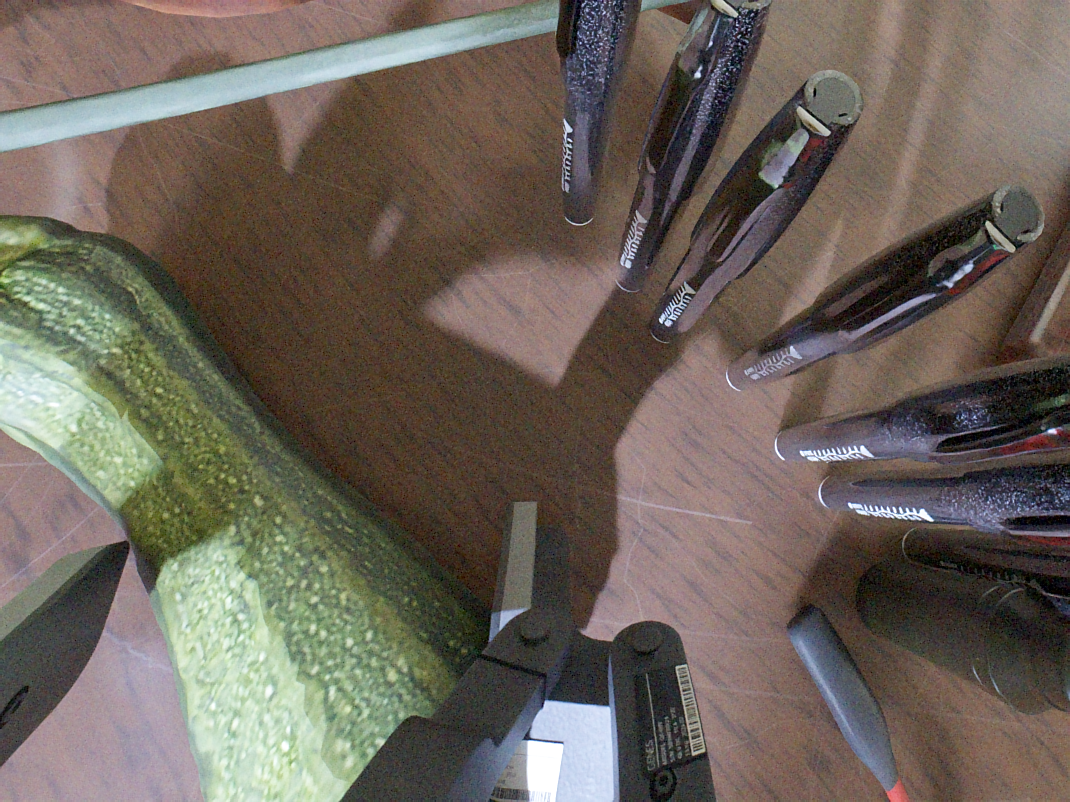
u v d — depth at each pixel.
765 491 0.170
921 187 0.242
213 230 0.161
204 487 0.115
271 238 0.165
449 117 0.203
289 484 0.120
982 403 0.090
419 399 0.157
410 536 0.127
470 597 0.123
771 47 0.256
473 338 0.170
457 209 0.188
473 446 0.155
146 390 0.122
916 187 0.241
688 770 0.079
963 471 0.115
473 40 0.162
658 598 0.147
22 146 0.117
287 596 0.107
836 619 0.155
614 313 0.187
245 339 0.150
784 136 0.081
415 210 0.184
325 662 0.103
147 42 0.181
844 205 0.229
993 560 0.131
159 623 0.110
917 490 0.124
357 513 0.122
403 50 0.153
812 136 0.078
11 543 0.123
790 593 0.156
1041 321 0.200
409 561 0.120
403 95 0.202
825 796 0.135
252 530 0.113
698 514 0.162
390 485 0.144
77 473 0.118
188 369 0.127
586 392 0.172
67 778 0.112
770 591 0.155
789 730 0.139
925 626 0.127
